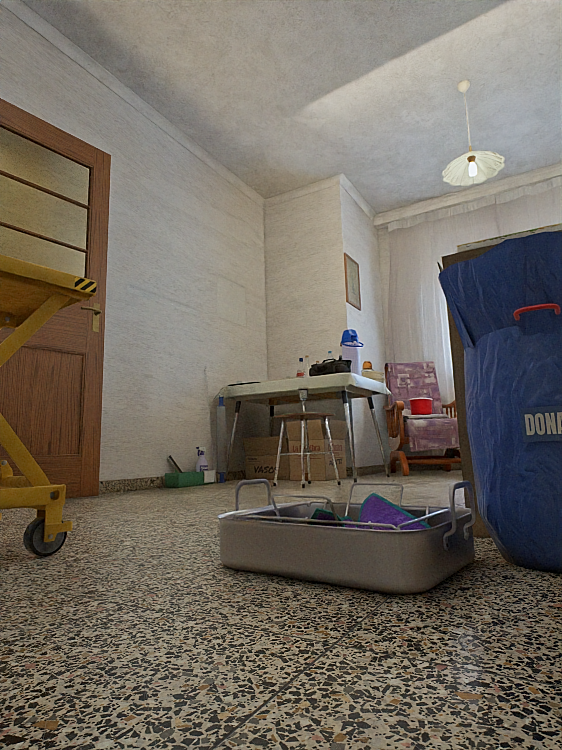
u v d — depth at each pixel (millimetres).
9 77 2651
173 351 3538
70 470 2504
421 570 685
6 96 2622
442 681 427
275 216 4858
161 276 3519
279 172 4425
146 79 3292
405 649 498
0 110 2466
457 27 2956
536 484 778
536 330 812
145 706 399
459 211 4842
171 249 3648
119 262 3186
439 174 4532
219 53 3096
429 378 4499
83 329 2667
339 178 4514
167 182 3697
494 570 808
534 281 803
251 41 3014
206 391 3815
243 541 844
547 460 770
